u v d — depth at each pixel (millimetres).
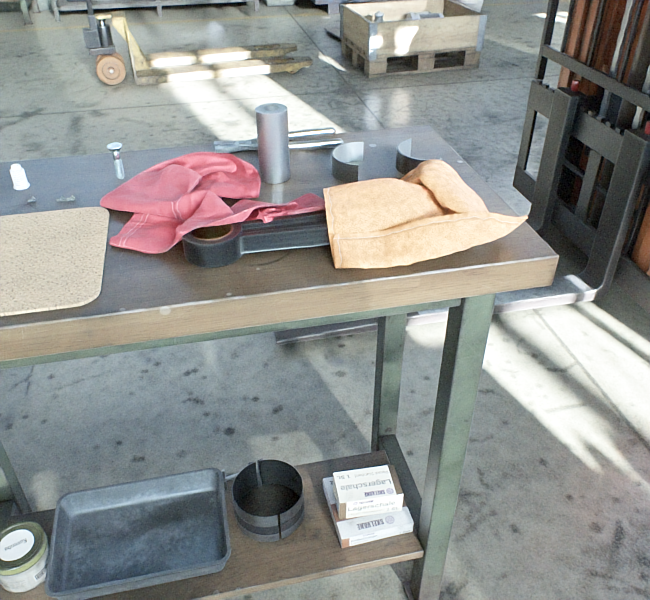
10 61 4521
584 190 2131
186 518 1209
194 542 1167
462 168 962
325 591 1288
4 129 3424
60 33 5199
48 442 1616
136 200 833
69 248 769
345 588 1293
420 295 745
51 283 707
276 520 1137
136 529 1190
